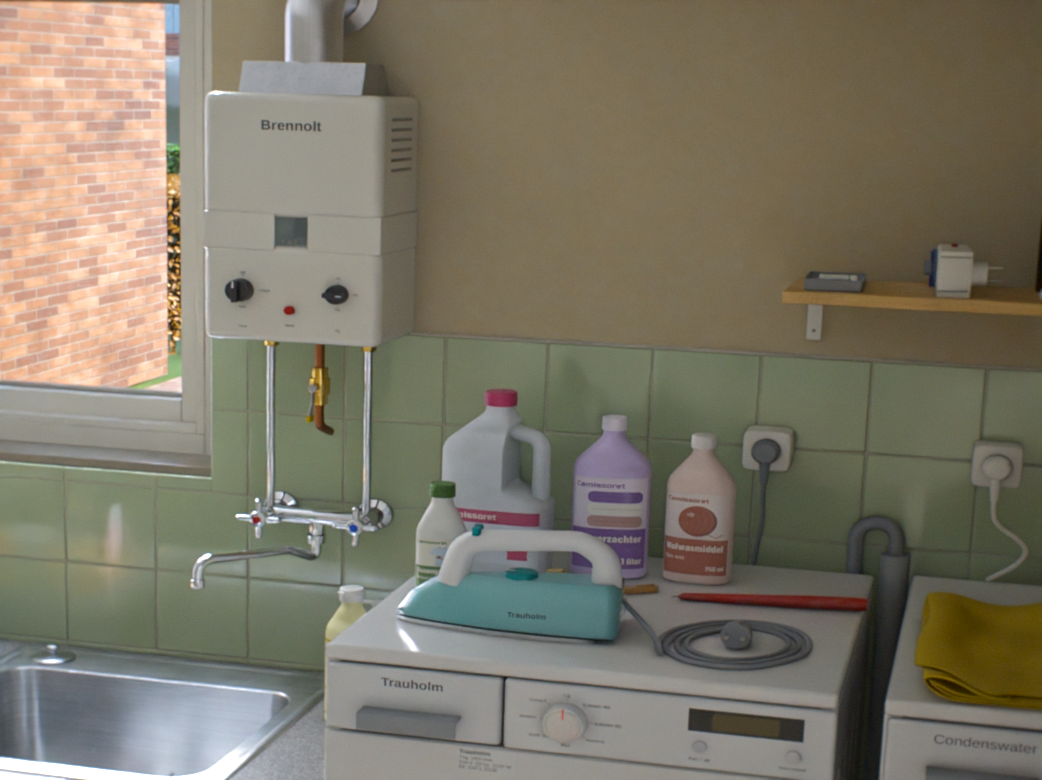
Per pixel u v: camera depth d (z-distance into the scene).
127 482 2.918
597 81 2.616
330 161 2.556
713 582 2.524
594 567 2.272
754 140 2.579
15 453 2.963
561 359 2.705
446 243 2.718
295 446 2.835
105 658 2.931
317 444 2.826
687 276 2.641
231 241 2.616
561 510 2.752
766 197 2.591
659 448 2.697
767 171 2.584
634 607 2.411
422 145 2.697
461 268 2.720
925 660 2.114
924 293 2.419
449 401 2.760
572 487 2.741
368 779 2.247
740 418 2.658
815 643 2.273
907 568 2.610
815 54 2.536
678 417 2.680
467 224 2.704
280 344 2.808
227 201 2.605
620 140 2.625
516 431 2.520
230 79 2.747
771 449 2.591
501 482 2.509
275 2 2.706
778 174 2.581
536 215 2.676
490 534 2.281
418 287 2.742
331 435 2.817
